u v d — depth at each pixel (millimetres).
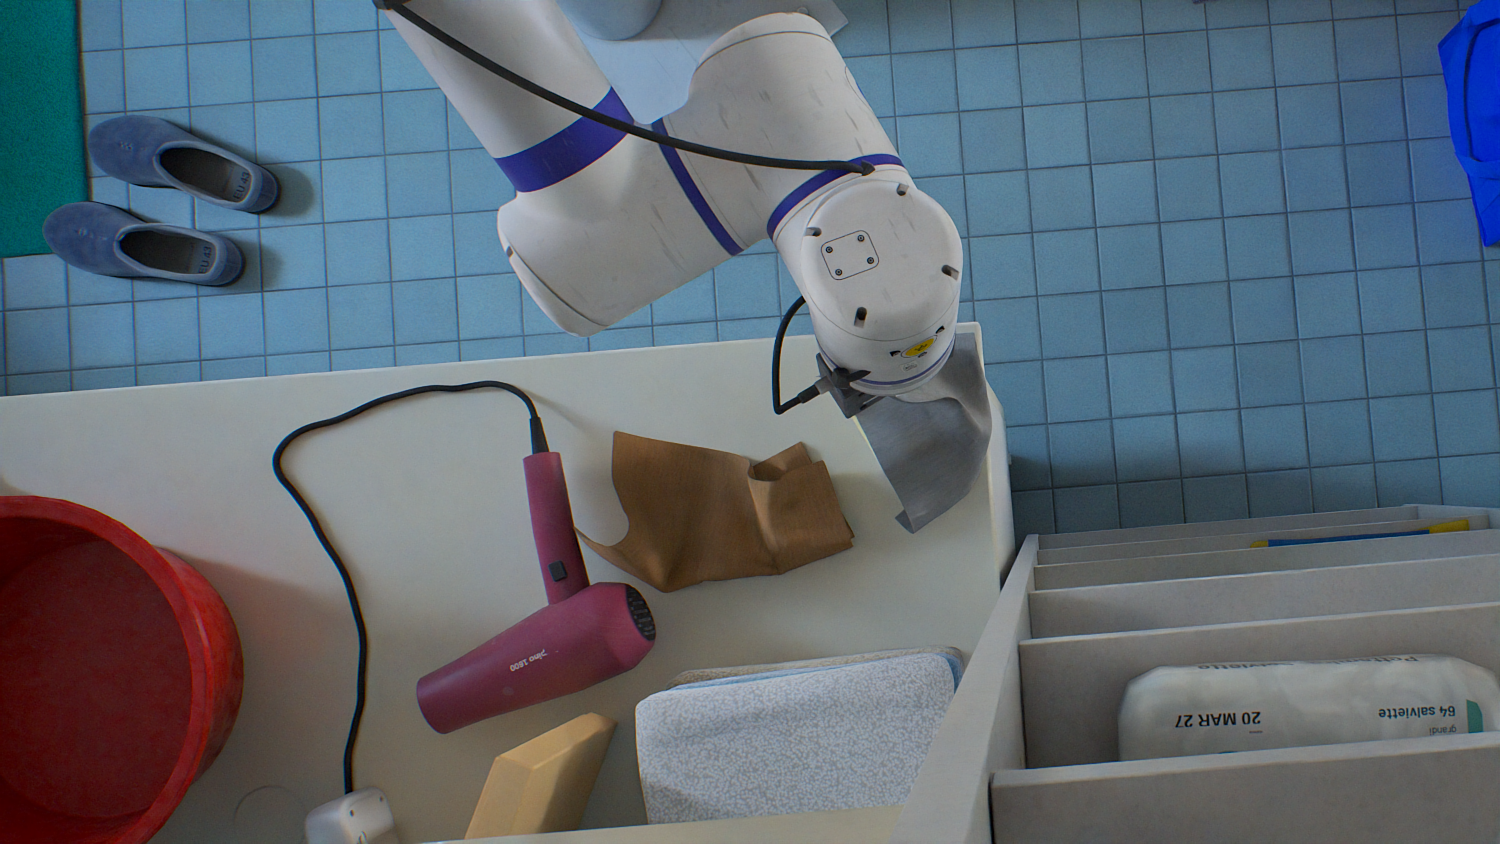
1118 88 2143
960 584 1230
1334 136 2138
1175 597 1027
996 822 370
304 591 1229
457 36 784
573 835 586
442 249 2126
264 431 1238
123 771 1215
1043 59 2146
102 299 2120
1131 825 370
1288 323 2120
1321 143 2138
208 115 2138
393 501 1234
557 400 1240
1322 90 2143
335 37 2146
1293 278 2124
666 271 878
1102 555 1682
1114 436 2108
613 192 849
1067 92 2142
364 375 1241
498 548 1231
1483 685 653
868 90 2142
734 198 864
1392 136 2138
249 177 2118
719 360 1242
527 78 804
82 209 2075
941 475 1215
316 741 1220
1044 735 696
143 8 2149
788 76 862
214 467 1236
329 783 1218
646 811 1098
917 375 937
